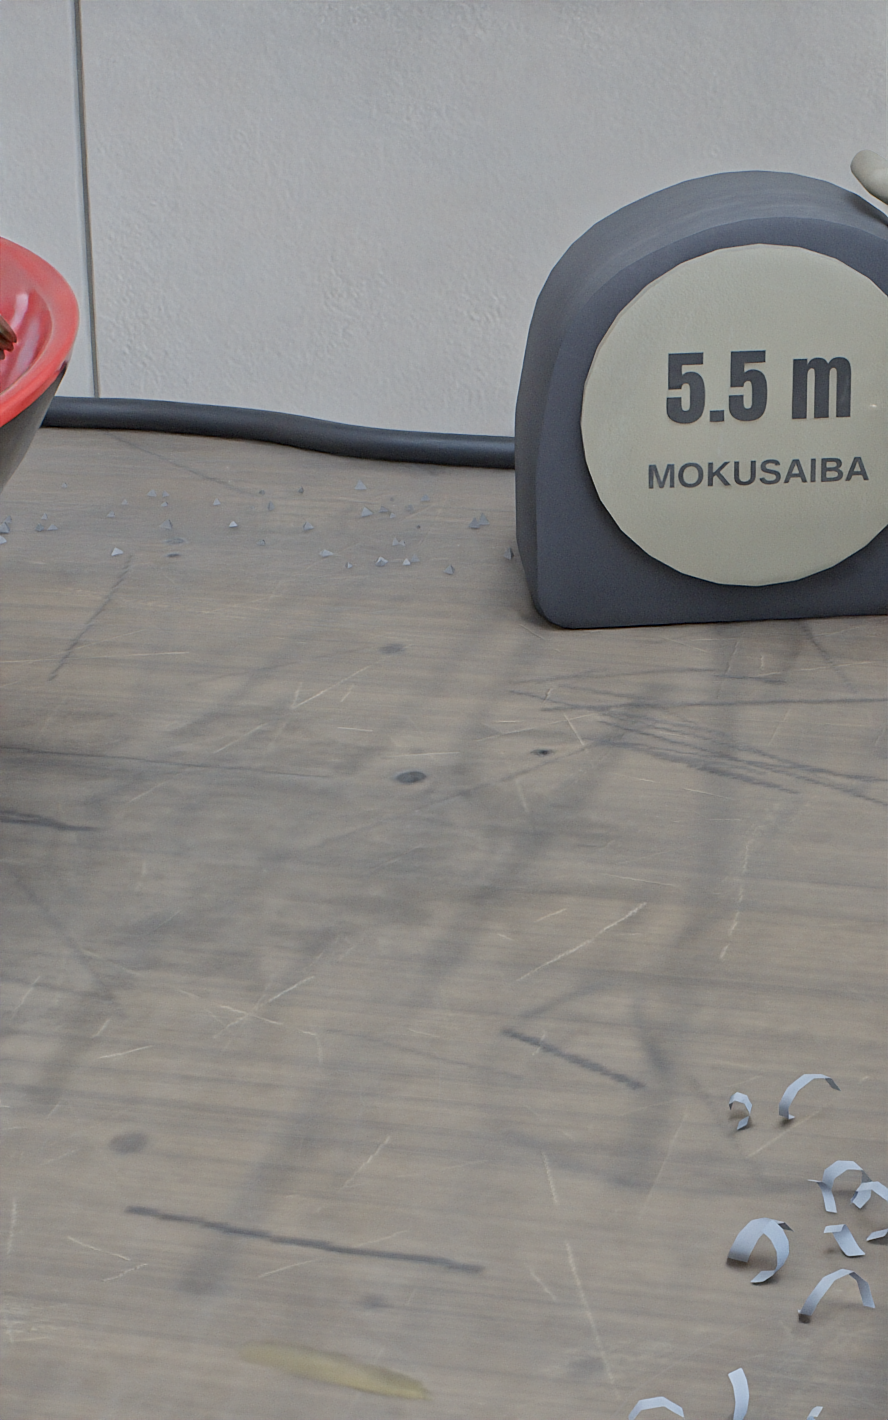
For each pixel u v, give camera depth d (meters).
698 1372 0.343
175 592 0.545
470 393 0.625
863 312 0.507
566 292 0.513
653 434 0.512
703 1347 0.347
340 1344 0.346
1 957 0.424
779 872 0.450
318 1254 0.361
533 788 0.474
